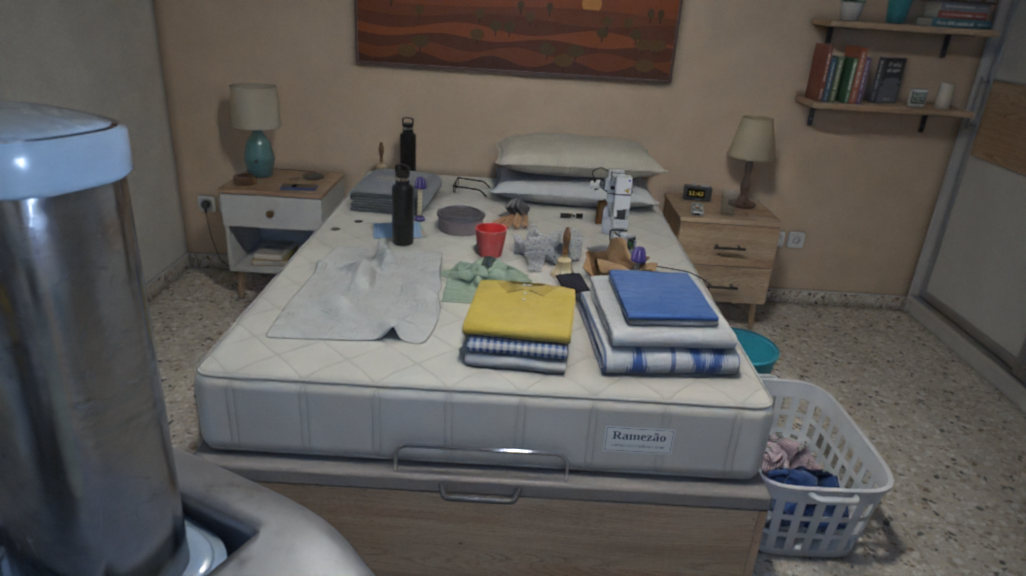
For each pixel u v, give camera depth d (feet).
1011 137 9.499
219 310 10.061
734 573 5.580
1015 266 9.277
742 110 10.371
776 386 7.456
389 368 5.219
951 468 7.605
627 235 7.606
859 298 11.516
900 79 9.943
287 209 9.731
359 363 5.260
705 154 10.640
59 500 1.396
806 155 10.625
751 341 8.477
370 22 9.869
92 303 1.296
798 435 7.543
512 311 5.457
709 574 5.588
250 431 5.218
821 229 11.091
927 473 7.496
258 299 6.234
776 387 7.460
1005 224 9.513
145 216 10.028
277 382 5.072
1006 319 9.384
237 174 9.932
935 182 10.763
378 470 5.265
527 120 10.474
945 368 9.755
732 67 10.130
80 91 8.380
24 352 1.262
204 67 10.233
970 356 9.882
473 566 5.589
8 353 1.269
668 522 5.382
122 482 1.447
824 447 7.160
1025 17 9.371
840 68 9.531
